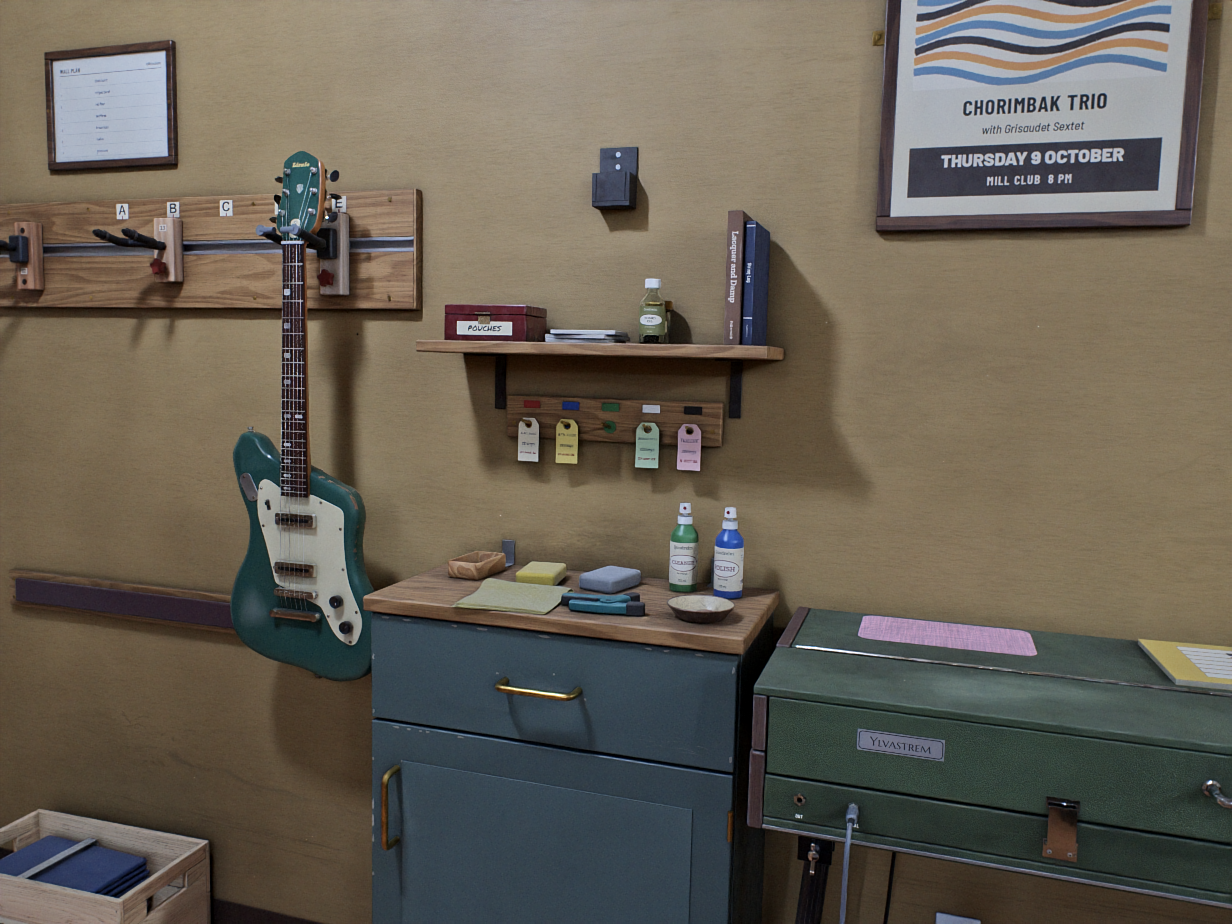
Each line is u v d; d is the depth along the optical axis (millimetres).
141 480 2047
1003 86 1449
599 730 1427
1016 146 1451
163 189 1964
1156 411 1438
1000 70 1449
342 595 1723
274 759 2002
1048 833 1087
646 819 1414
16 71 2057
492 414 1778
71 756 2179
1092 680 1234
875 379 1560
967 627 1475
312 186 1695
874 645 1371
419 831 1539
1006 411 1502
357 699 1925
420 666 1513
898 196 1509
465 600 1490
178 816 2096
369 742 1925
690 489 1673
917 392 1541
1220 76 1375
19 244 2004
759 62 1573
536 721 1458
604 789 1433
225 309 1943
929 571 1560
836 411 1584
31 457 2138
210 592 2007
